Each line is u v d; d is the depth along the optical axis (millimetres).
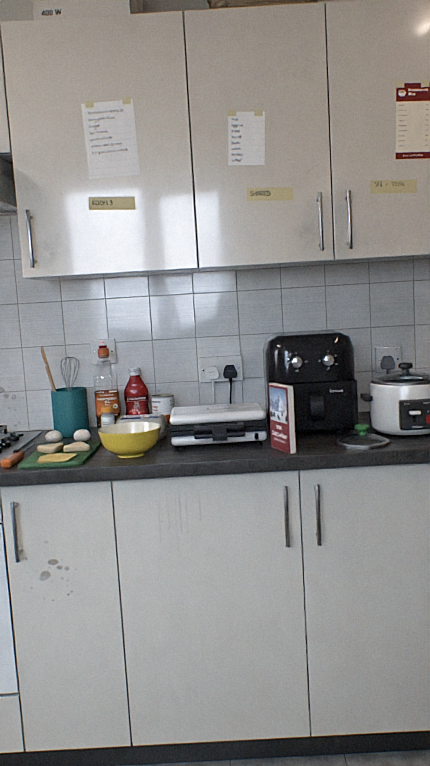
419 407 1889
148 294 2353
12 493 1845
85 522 1854
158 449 1974
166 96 1974
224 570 1868
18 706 1916
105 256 2027
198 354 2376
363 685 1906
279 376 1990
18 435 2205
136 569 1869
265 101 1975
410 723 1919
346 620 1884
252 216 2013
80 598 1879
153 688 1909
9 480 1801
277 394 1856
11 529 1856
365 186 2002
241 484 1840
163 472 1798
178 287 2350
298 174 1998
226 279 2346
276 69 1965
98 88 1972
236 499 1845
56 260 2029
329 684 1906
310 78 1967
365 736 1991
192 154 1994
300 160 1994
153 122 1982
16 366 2383
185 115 1980
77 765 2003
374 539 1857
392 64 1962
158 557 1865
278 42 1956
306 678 1904
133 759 2001
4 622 1887
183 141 1988
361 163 1994
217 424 1933
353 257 2026
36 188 2005
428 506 1846
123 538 1859
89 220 2015
